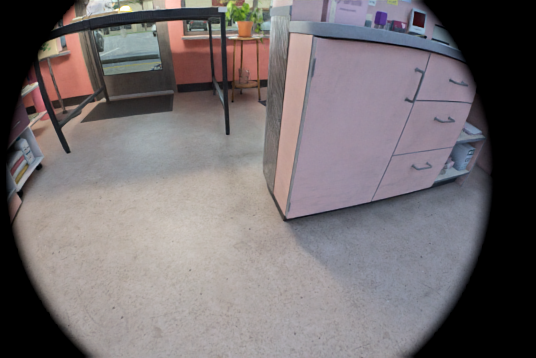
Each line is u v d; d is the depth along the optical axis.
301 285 0.731
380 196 0.926
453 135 0.818
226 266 0.787
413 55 0.550
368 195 0.895
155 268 0.770
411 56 0.551
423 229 0.920
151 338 0.580
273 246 0.860
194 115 1.968
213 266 0.786
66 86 2.165
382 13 0.812
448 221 0.953
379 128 0.684
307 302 0.682
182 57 2.348
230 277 0.753
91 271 0.739
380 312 0.643
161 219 0.963
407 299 0.669
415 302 0.657
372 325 0.612
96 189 1.117
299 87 0.592
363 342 0.573
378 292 0.699
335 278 0.749
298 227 0.939
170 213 0.994
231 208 1.026
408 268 0.767
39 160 1.208
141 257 0.804
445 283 0.697
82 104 1.650
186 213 0.996
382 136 0.709
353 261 0.803
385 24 0.846
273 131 0.842
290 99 0.661
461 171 1.106
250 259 0.812
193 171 1.264
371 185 0.858
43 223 0.903
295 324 0.627
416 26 0.884
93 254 0.798
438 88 0.645
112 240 0.859
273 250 0.845
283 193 0.838
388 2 0.865
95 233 0.882
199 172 1.256
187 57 2.362
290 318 0.642
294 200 0.790
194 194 1.102
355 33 0.461
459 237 0.868
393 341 0.563
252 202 1.061
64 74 2.086
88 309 0.626
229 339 0.592
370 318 0.630
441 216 0.982
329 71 0.527
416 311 0.631
